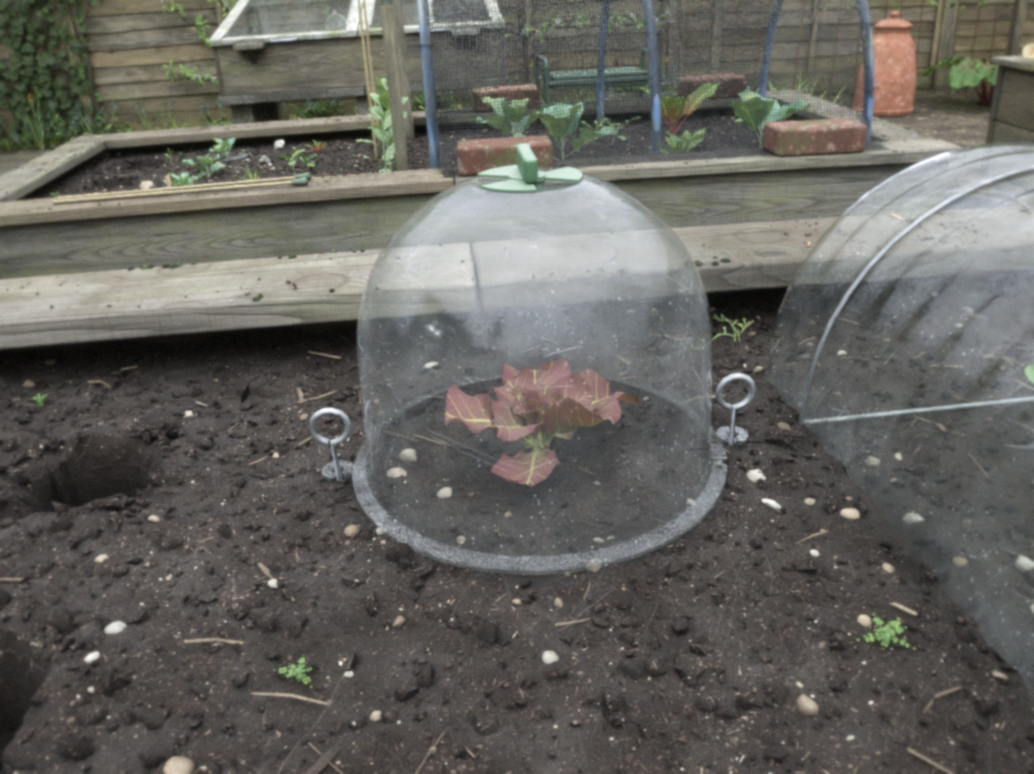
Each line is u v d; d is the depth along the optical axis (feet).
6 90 16.818
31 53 16.707
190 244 6.249
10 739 1.596
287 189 6.123
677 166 6.264
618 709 1.333
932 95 18.062
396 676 1.419
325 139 8.906
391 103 6.326
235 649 1.502
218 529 1.807
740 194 6.486
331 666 1.441
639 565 1.664
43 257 6.181
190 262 6.311
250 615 1.575
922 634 1.465
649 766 1.251
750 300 2.818
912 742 1.256
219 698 1.403
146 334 2.467
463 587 1.620
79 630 1.545
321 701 1.375
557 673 1.402
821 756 1.245
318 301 2.473
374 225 6.323
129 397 2.421
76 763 1.285
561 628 1.530
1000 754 1.233
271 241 6.300
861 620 1.489
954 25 18.153
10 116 17.210
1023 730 1.260
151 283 2.642
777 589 1.590
